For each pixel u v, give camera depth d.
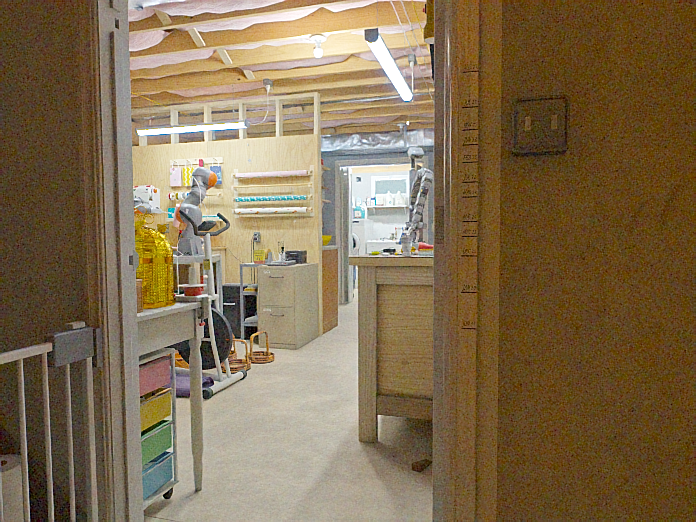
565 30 0.963
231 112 5.686
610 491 0.987
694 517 0.949
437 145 1.157
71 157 1.303
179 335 1.808
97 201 1.277
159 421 1.908
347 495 1.911
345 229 7.483
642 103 0.934
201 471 1.949
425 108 5.669
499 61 1.000
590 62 0.954
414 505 1.837
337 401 3.012
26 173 1.347
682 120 0.918
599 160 0.960
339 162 7.265
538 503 1.027
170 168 5.283
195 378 1.914
